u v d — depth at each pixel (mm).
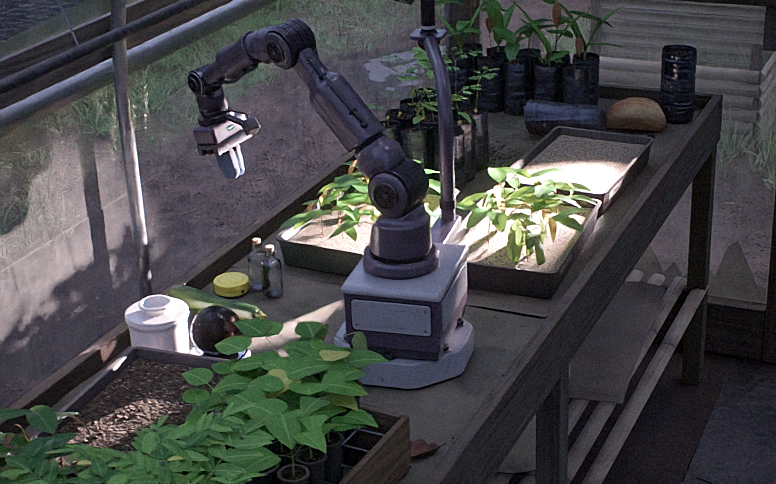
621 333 3514
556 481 2657
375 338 2328
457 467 2080
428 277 2320
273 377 1928
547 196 2811
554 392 2581
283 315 2615
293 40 2294
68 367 2378
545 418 2612
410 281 2308
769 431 3659
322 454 1904
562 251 2716
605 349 3443
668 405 3798
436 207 2903
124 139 2616
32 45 2371
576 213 2888
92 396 2262
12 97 2330
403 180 2268
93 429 2166
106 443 2128
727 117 5562
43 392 2307
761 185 5238
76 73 2481
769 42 3694
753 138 5575
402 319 2296
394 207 2282
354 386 1924
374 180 2289
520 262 2675
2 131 2382
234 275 2708
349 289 2301
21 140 6010
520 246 2650
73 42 2461
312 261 2773
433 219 2900
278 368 1964
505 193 2837
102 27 2532
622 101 3468
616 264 2808
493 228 2829
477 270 2651
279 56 2306
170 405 2225
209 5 2855
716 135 3600
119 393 2265
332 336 2532
